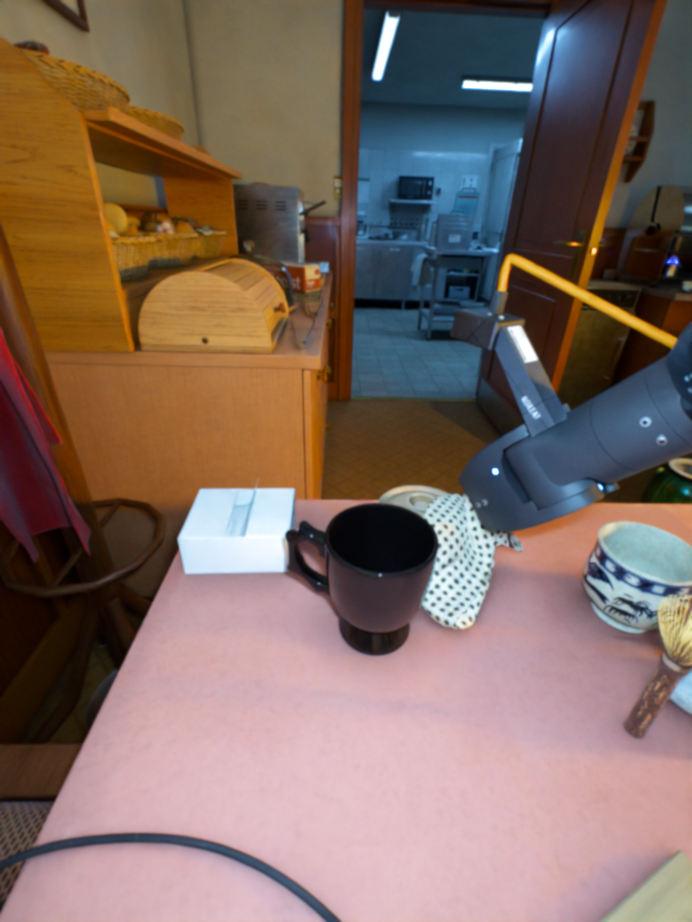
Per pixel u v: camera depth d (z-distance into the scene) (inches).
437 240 163.39
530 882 10.16
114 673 42.77
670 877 10.05
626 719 13.37
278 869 10.21
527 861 10.49
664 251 86.00
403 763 12.33
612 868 10.43
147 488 42.68
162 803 11.29
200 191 67.91
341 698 13.95
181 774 11.90
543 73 82.59
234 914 9.54
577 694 14.34
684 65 86.07
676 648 11.45
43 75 27.47
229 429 39.76
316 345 39.72
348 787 11.76
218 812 11.16
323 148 91.15
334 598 14.42
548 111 80.61
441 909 9.72
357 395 122.33
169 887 9.88
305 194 95.14
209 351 36.37
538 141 84.49
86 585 27.27
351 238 98.82
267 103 87.24
